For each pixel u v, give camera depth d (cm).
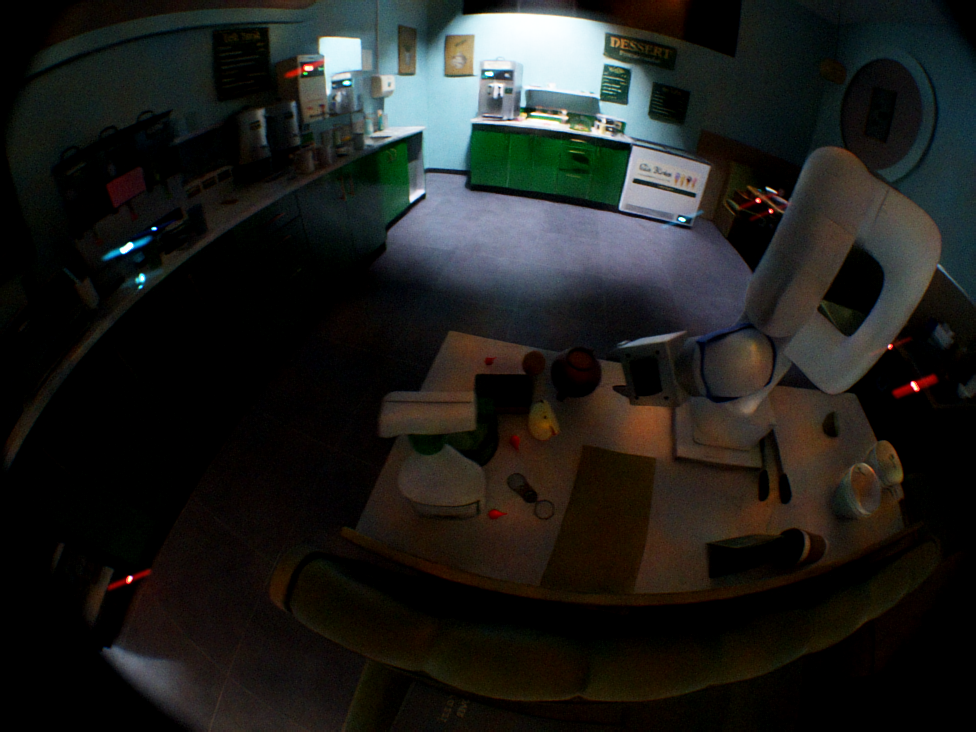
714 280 253.1
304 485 103.1
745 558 26.2
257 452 109.0
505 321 195.4
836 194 16.0
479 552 33.5
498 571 31.5
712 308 219.0
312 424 127.2
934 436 67.7
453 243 269.6
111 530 31.5
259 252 124.1
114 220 60.0
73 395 32.0
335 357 161.6
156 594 35.4
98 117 43.8
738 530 32.9
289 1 125.0
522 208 341.5
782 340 28.6
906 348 77.2
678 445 45.2
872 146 159.6
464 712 28.2
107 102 45.5
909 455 85.6
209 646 32.2
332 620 18.9
